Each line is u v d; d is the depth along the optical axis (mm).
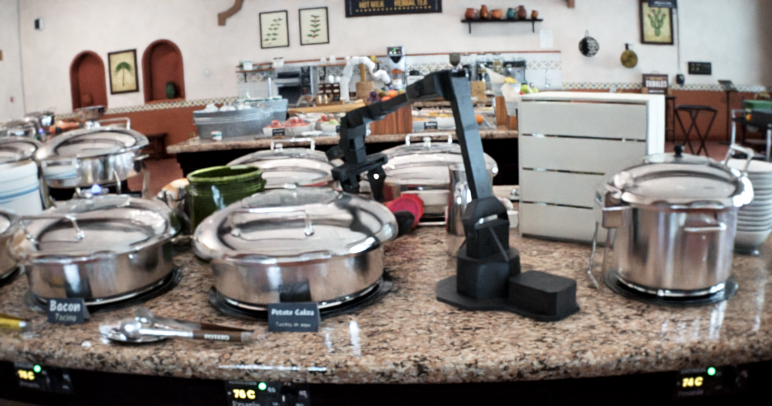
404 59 9980
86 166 1922
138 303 1253
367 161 1513
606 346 958
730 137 9837
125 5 10351
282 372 995
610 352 943
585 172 1535
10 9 10284
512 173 4104
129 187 8114
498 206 1214
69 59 10686
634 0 9504
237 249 1117
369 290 1251
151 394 1087
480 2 9800
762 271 1209
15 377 1122
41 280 1206
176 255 1599
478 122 4486
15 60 10604
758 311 1013
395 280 1340
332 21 10109
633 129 1367
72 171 1873
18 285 1386
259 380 1008
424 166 1760
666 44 9578
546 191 1532
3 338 1071
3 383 1131
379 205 1300
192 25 10335
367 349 1017
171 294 1309
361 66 7571
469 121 1199
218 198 1469
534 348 978
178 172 9117
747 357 913
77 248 1160
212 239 1160
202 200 1478
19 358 1055
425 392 1028
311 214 1171
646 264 1118
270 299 1152
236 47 10360
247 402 1061
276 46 10276
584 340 989
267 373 998
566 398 1007
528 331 1043
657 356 929
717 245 1066
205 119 4516
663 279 1100
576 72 9907
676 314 1049
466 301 1174
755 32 9351
